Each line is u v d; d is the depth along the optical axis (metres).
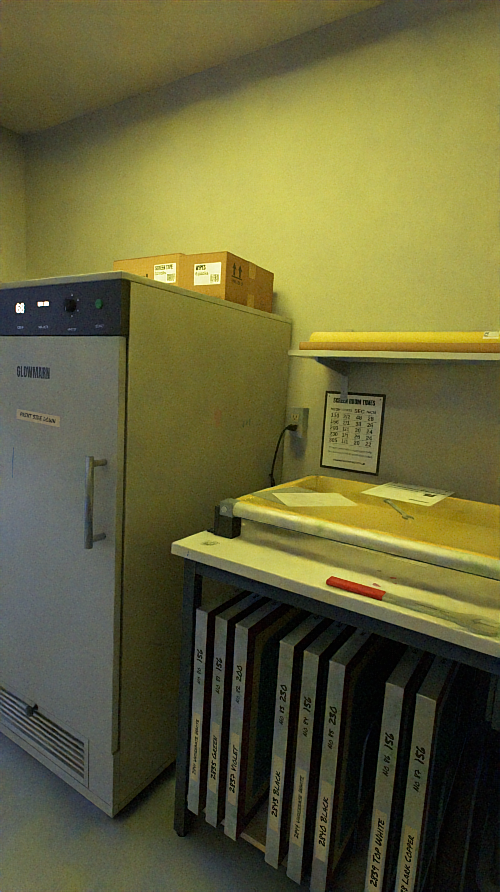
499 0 1.456
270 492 1.462
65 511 1.373
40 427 1.404
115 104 2.340
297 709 1.161
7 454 1.509
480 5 1.484
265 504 1.319
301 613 1.419
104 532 1.289
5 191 2.684
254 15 1.725
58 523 1.396
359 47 1.692
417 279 1.651
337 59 1.737
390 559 1.237
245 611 1.265
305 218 1.855
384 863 1.020
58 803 1.479
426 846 1.074
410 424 1.705
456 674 1.152
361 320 1.769
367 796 1.334
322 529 1.169
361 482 1.694
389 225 1.687
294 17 1.724
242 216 2.006
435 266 1.617
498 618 0.946
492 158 1.501
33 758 1.644
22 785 1.535
